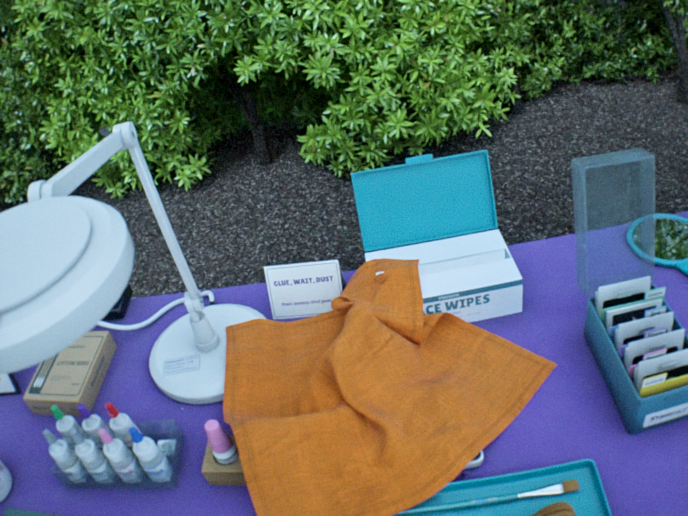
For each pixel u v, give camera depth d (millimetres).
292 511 511
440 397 600
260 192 2577
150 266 2198
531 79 2914
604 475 506
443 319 722
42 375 688
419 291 710
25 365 230
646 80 3036
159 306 842
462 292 706
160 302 850
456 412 581
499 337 698
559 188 2263
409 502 507
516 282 707
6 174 2518
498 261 742
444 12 2265
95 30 2785
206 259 2191
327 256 2109
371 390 617
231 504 540
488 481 519
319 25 2281
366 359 630
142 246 2334
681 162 2277
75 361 708
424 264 790
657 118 2637
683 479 475
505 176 2399
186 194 2663
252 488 519
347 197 2440
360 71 2240
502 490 515
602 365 612
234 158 2909
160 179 2832
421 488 517
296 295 782
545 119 2793
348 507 511
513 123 2803
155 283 2103
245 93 2632
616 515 462
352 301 689
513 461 544
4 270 257
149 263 2221
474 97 2489
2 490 535
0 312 231
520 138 2663
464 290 705
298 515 509
